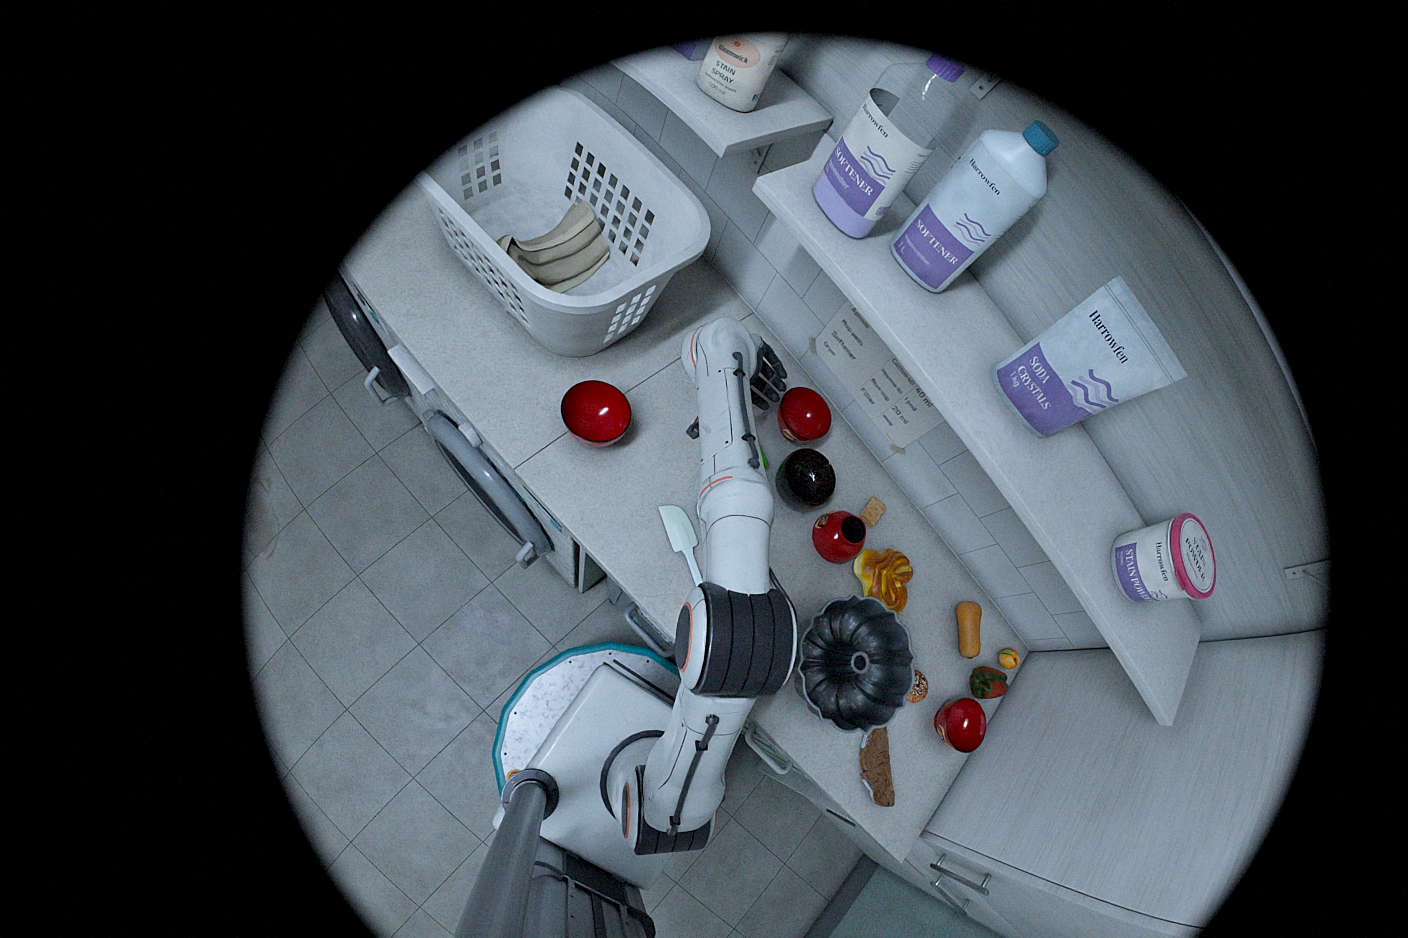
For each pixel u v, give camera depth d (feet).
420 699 4.555
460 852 4.445
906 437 3.318
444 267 2.556
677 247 2.642
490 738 4.774
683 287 3.209
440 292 2.530
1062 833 2.511
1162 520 2.480
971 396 2.081
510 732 4.152
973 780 3.339
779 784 5.989
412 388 3.722
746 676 1.330
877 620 3.220
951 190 1.677
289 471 4.272
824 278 2.850
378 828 4.153
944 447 3.167
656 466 2.921
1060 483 2.248
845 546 3.177
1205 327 1.737
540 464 2.640
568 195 2.962
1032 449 2.199
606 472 2.788
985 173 1.551
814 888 5.934
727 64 1.619
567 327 2.390
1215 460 2.074
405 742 4.424
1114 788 2.487
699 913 5.311
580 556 3.641
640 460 2.885
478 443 2.928
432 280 2.517
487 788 4.674
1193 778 2.170
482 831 4.574
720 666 1.276
